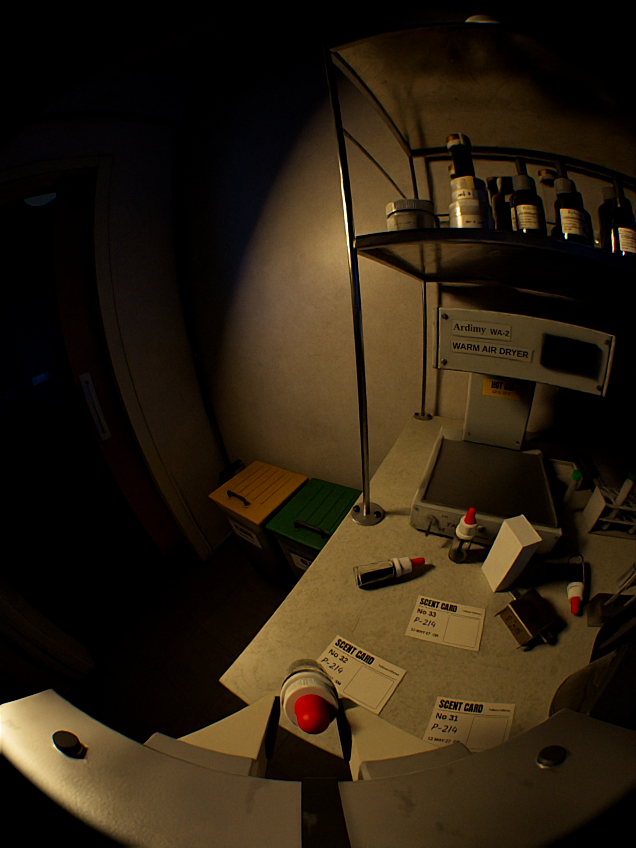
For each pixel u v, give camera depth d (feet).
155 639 2.742
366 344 2.364
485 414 1.357
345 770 1.304
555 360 0.605
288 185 1.762
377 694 0.554
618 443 1.480
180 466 3.737
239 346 3.145
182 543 4.046
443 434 1.611
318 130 1.267
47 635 1.318
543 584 0.771
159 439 3.327
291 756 1.472
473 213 0.524
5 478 2.999
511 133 0.550
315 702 0.192
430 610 0.806
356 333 0.870
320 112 1.105
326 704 0.202
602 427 1.537
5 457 3.006
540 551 0.867
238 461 4.217
